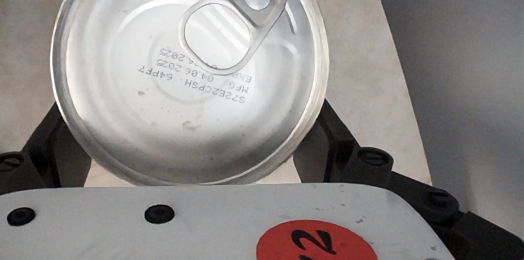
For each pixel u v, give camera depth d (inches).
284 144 5.38
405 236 2.93
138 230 2.77
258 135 5.32
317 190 3.47
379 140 10.28
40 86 8.81
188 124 5.17
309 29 5.20
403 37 17.11
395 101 10.19
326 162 4.86
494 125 13.21
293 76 5.28
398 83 10.13
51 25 8.64
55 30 4.60
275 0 5.05
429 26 14.88
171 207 3.02
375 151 4.72
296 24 5.17
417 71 17.09
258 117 5.29
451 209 4.08
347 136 4.75
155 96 5.06
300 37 5.20
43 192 3.20
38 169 4.31
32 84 8.77
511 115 12.14
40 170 4.29
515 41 10.78
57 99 4.73
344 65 9.84
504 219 14.34
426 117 17.81
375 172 4.27
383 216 3.15
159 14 4.91
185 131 5.18
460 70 14.04
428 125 17.89
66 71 4.82
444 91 15.60
